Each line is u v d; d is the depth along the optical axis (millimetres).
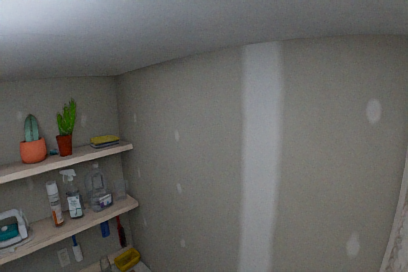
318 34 496
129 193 1447
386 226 445
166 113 1016
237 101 737
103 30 433
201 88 841
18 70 645
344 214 530
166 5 346
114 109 1373
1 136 809
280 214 680
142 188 1295
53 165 868
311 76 551
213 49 755
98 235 1330
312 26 439
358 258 506
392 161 425
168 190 1099
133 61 897
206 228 942
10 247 724
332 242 562
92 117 1249
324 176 563
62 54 573
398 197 419
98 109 1277
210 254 951
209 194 896
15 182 882
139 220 1407
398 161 414
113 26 419
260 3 342
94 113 1257
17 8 231
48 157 957
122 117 1351
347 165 513
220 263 914
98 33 448
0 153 809
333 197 550
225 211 848
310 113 570
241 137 747
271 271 731
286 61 595
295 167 624
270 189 695
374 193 465
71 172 1030
